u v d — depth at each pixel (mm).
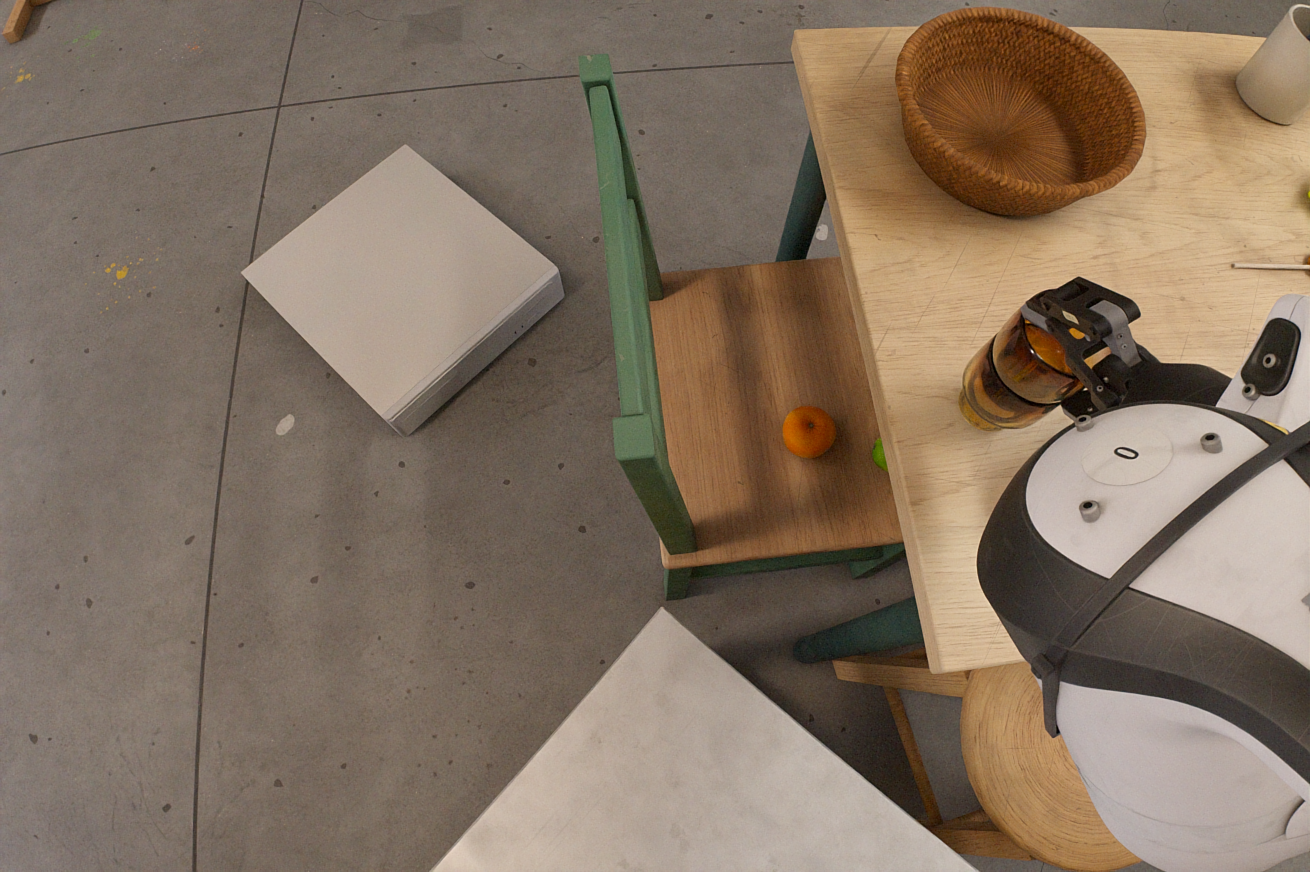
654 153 1610
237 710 1170
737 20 1772
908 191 664
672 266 1498
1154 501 173
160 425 1364
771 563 1071
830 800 500
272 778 1130
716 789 504
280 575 1258
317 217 1424
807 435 830
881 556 1078
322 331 1327
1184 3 1848
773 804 500
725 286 958
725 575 1079
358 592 1248
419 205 1433
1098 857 703
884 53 731
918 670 910
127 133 1653
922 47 655
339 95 1683
